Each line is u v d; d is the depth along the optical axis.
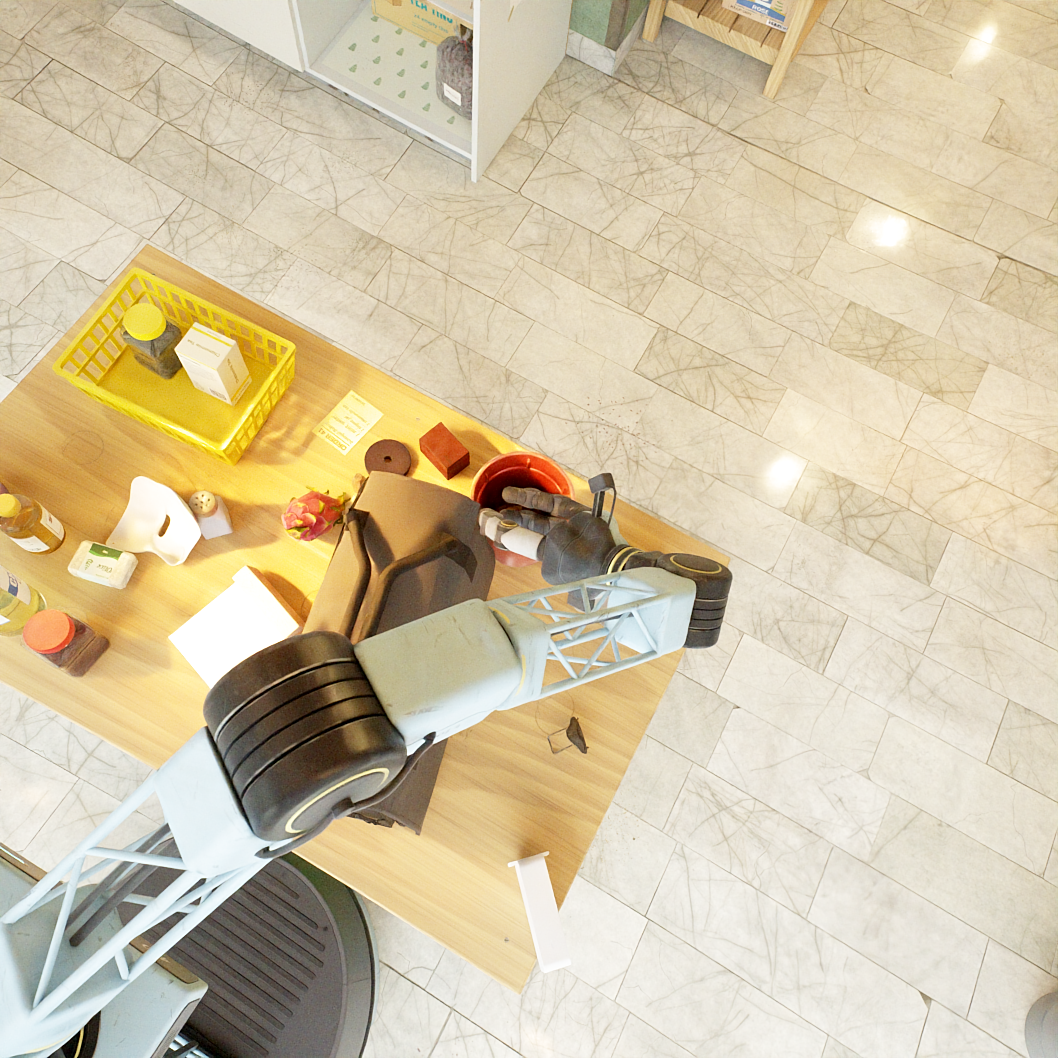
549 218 2.832
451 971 2.090
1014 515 2.574
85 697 1.465
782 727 2.326
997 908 2.217
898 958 2.164
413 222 2.794
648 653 0.913
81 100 2.856
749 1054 2.076
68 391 1.646
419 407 1.681
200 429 1.634
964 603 2.475
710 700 2.338
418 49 2.890
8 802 2.160
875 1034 2.108
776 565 2.479
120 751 2.209
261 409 1.598
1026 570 2.519
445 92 2.774
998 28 3.185
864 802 2.277
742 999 2.111
